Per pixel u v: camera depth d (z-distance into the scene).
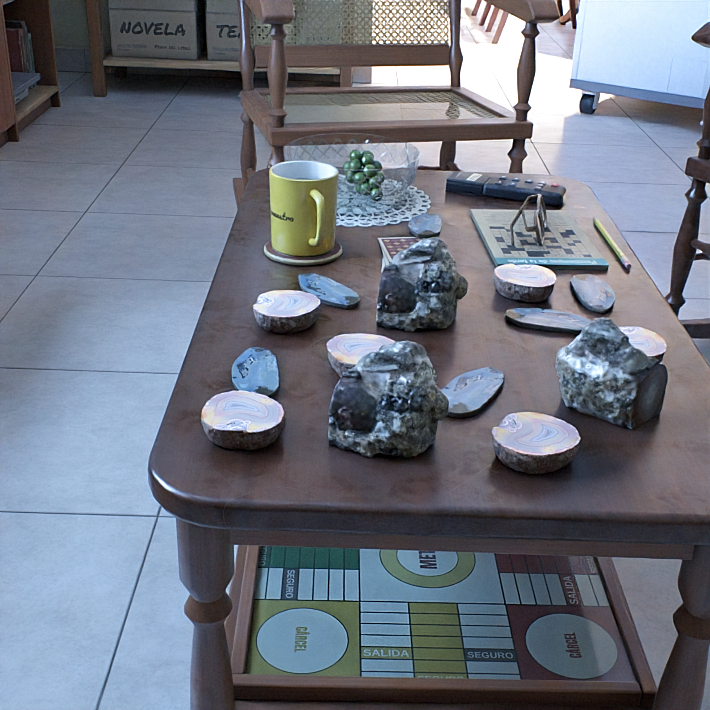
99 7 3.711
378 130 1.962
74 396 1.773
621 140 3.523
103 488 1.524
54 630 1.248
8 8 3.514
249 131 2.348
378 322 1.022
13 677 1.176
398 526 0.751
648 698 0.971
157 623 1.265
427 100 2.394
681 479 0.793
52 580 1.332
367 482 0.773
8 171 2.948
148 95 3.895
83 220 2.593
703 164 1.806
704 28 1.730
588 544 0.821
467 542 0.821
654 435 0.852
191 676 0.891
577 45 3.752
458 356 0.973
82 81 4.077
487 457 0.811
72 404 1.748
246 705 0.961
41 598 1.300
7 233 2.489
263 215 1.325
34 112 3.479
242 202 1.372
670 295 1.951
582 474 0.794
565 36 5.526
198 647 0.871
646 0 3.554
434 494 0.762
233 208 2.721
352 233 1.275
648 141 3.523
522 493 0.767
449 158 2.504
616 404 0.845
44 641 1.230
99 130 3.401
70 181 2.883
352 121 1.991
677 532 0.752
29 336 1.979
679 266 1.913
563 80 4.438
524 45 1.977
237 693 0.962
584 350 0.856
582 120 3.773
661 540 0.756
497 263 1.181
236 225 1.286
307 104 2.196
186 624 1.265
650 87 3.657
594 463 0.809
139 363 1.893
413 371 0.795
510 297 1.100
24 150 3.151
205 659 0.873
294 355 0.963
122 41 3.818
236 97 3.918
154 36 3.808
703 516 0.750
